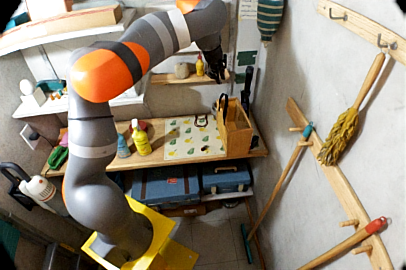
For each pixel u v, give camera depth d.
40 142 1.060
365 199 0.470
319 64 0.609
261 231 1.413
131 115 1.321
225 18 0.627
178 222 1.686
